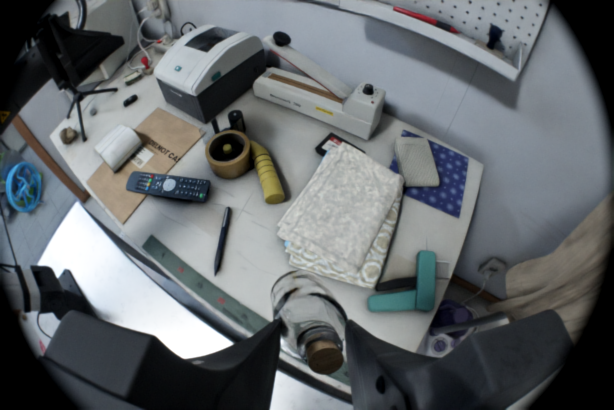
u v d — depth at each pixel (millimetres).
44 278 316
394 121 686
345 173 547
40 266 326
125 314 428
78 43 205
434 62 527
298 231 492
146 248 518
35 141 913
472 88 514
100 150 593
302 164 618
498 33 329
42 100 865
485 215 770
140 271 475
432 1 400
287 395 371
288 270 502
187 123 684
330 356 105
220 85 641
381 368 64
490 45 361
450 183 591
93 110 729
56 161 1104
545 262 241
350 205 514
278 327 125
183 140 655
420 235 532
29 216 1345
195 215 557
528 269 276
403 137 625
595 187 408
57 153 1093
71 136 658
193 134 663
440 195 575
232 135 601
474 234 867
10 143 1490
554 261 223
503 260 859
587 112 329
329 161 567
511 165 583
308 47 691
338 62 681
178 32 901
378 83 665
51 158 1056
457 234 530
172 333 419
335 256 467
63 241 496
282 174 605
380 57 600
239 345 85
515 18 315
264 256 515
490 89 484
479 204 755
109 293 446
